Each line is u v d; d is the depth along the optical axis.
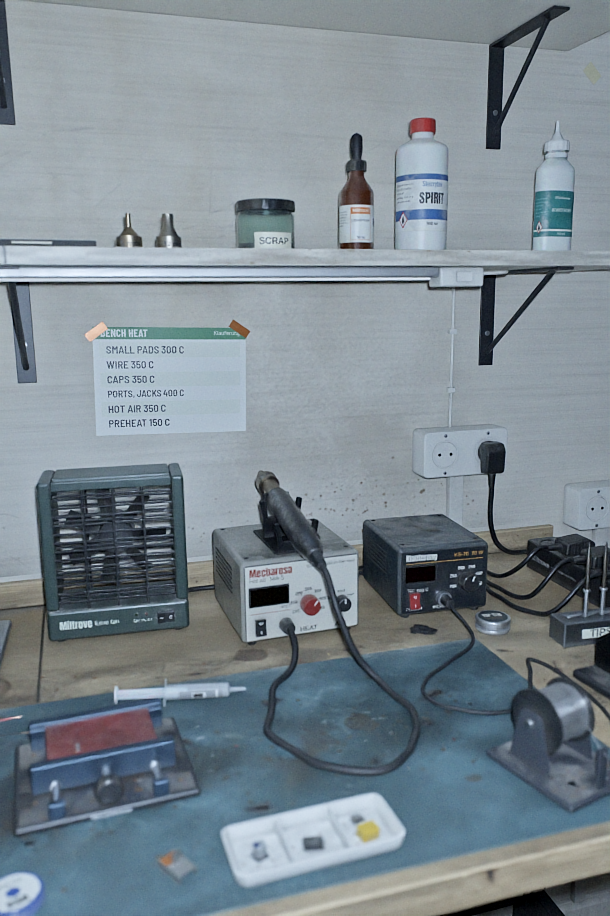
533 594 1.039
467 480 1.255
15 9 0.951
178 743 0.703
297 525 0.907
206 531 1.144
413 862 0.566
